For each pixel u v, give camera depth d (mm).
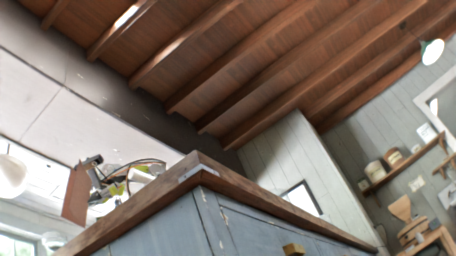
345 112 3486
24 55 1412
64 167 2053
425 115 3032
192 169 528
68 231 3088
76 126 1850
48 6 1702
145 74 2228
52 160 1973
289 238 751
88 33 1962
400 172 2946
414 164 2911
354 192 3096
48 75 1520
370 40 2727
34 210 2820
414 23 2887
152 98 2515
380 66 3022
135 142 2132
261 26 2381
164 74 2447
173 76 2491
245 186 633
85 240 614
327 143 3605
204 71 2519
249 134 3353
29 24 1584
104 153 2108
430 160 2819
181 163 549
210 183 558
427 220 2386
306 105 3307
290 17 2257
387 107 3343
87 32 1954
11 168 1799
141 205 561
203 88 2686
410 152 2987
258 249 569
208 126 2856
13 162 1827
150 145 2203
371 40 2721
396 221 2785
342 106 3542
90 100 1750
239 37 2416
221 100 2858
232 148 3437
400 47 2947
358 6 2453
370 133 3346
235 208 604
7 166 1778
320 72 2905
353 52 2785
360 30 2742
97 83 1926
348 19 2459
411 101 3192
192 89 2506
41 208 2886
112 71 2200
